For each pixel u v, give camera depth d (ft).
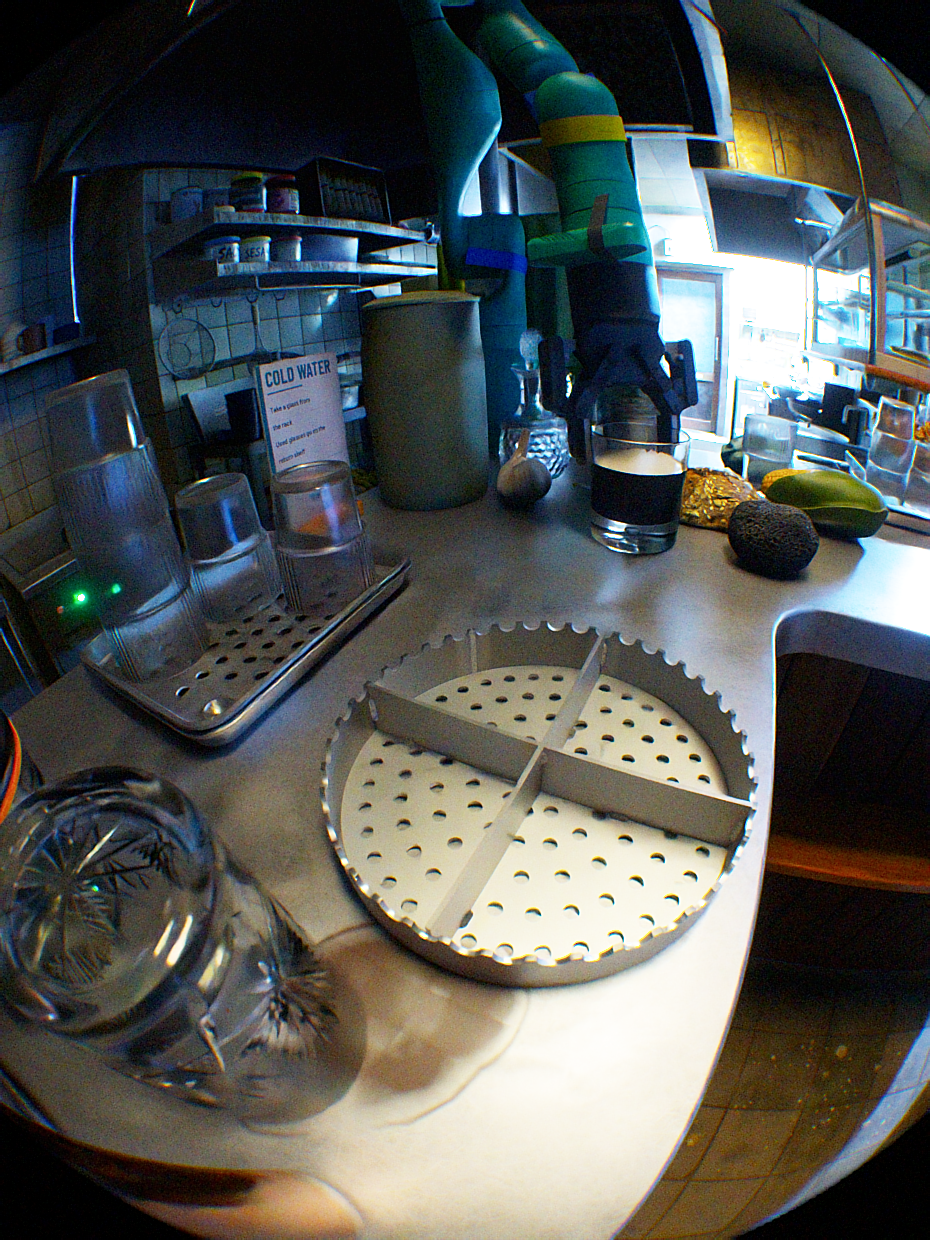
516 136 3.318
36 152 1.972
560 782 0.624
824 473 1.297
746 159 3.389
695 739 0.702
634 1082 0.310
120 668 0.909
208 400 3.753
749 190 7.470
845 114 1.503
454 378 1.415
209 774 0.703
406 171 4.183
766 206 7.601
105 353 3.659
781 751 1.688
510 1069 0.343
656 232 11.484
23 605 3.017
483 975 0.423
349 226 3.570
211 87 2.314
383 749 0.735
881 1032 1.611
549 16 1.741
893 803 1.489
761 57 2.127
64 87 0.923
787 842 1.505
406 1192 0.209
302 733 0.784
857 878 1.285
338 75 3.400
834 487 1.262
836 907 1.882
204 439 3.730
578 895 0.512
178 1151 0.195
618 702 0.789
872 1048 1.525
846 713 1.473
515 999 0.414
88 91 0.974
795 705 1.576
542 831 0.596
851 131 1.606
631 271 1.024
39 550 3.342
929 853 1.226
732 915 0.460
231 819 0.630
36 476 3.900
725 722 0.637
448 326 1.335
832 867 1.354
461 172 1.452
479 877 0.503
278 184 3.052
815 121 2.516
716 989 0.384
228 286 3.583
